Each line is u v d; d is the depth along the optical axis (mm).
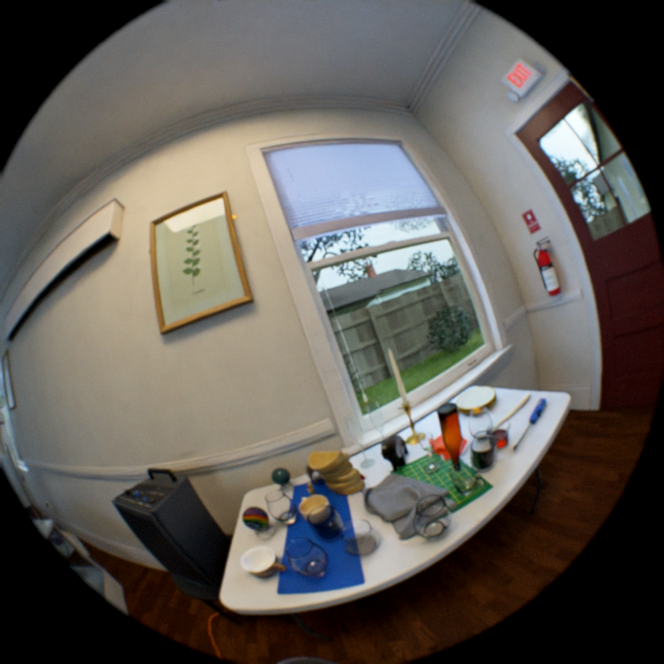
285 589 208
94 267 776
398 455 575
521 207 942
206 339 846
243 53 570
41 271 561
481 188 1210
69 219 750
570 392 779
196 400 798
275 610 142
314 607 157
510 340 1113
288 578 245
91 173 747
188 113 885
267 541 396
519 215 989
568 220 596
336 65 842
